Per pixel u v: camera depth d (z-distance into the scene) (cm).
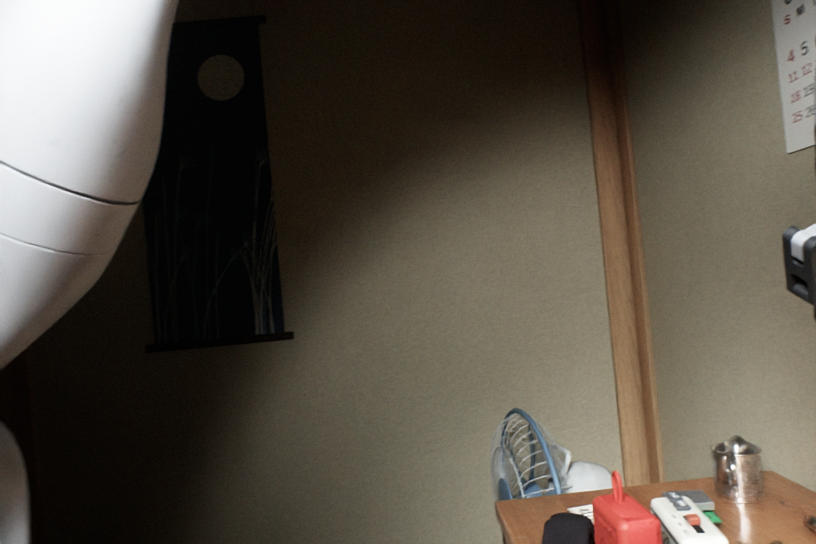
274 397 134.7
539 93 137.8
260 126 135.2
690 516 56.4
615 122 137.1
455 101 137.0
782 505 75.3
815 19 72.1
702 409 110.8
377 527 135.1
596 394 137.3
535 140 137.6
